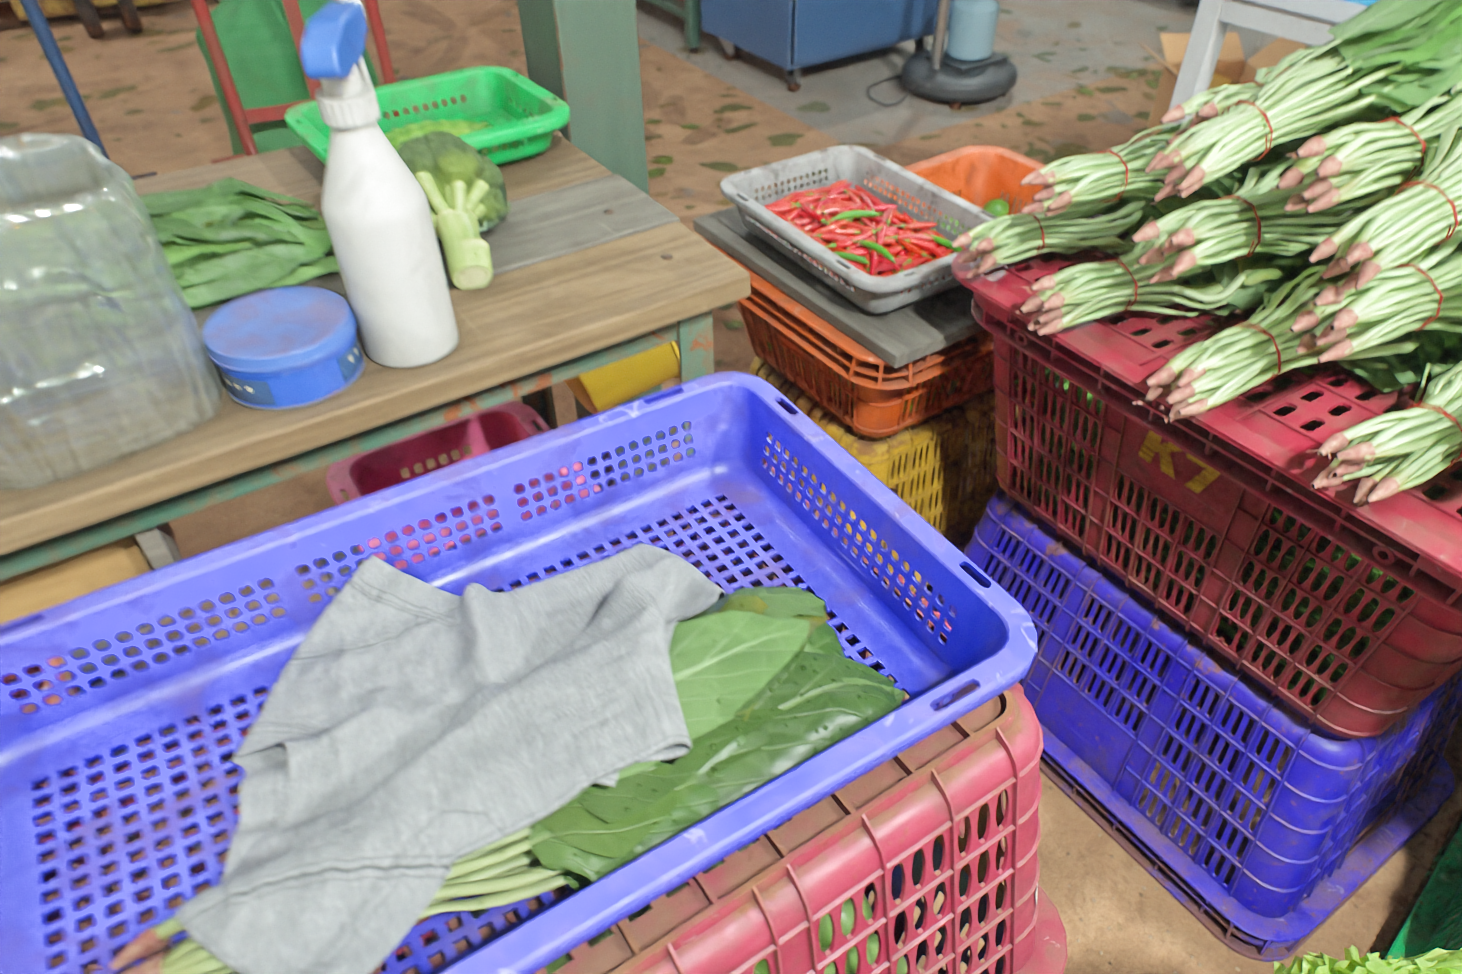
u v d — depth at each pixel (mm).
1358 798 1075
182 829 534
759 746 513
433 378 731
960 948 670
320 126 1020
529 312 801
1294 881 1093
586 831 468
